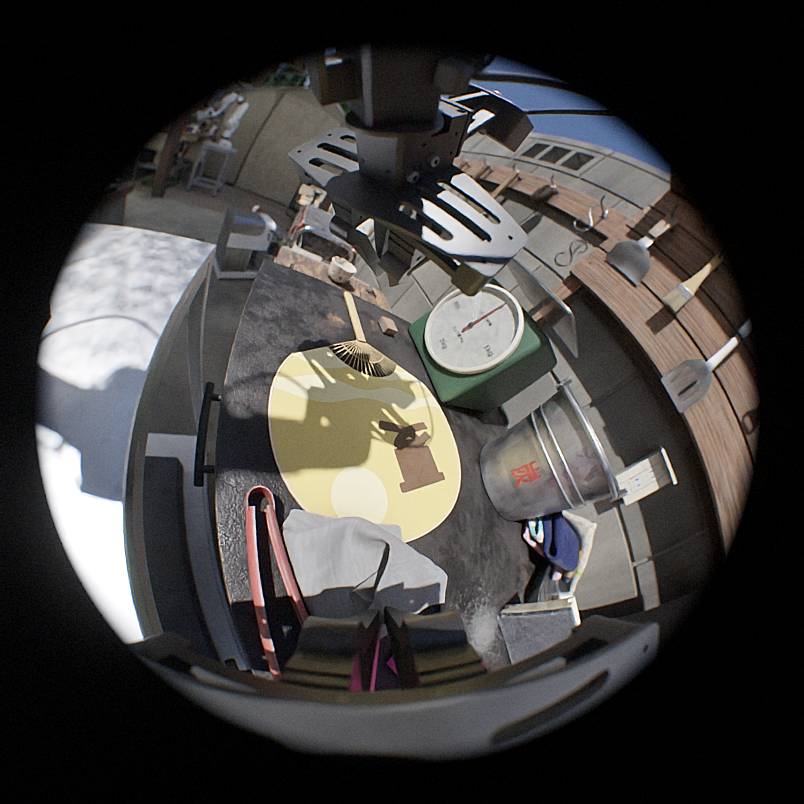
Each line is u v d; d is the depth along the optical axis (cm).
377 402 23.4
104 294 6.7
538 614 13.6
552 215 42.8
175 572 25.6
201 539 40.0
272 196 224.8
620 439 31.7
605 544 28.9
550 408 25.0
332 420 18.3
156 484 32.8
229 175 161.8
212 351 84.0
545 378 46.7
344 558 11.9
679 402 18.6
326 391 19.5
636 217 20.2
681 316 17.4
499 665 12.2
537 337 25.8
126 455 6.5
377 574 11.8
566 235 40.6
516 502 25.6
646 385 27.9
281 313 20.9
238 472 11.2
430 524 19.0
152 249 11.4
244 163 156.3
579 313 40.2
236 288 112.1
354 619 7.0
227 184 172.7
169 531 29.9
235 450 11.7
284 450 14.0
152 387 10.6
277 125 123.8
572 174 34.1
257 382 15.3
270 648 5.4
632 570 22.0
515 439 27.9
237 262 101.9
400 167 5.8
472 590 17.3
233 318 101.2
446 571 17.0
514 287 54.3
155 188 66.7
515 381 33.4
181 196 100.8
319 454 15.8
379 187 7.3
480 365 29.0
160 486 33.4
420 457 23.3
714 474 11.1
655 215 16.1
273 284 22.4
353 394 21.7
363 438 19.6
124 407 7.2
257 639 6.1
